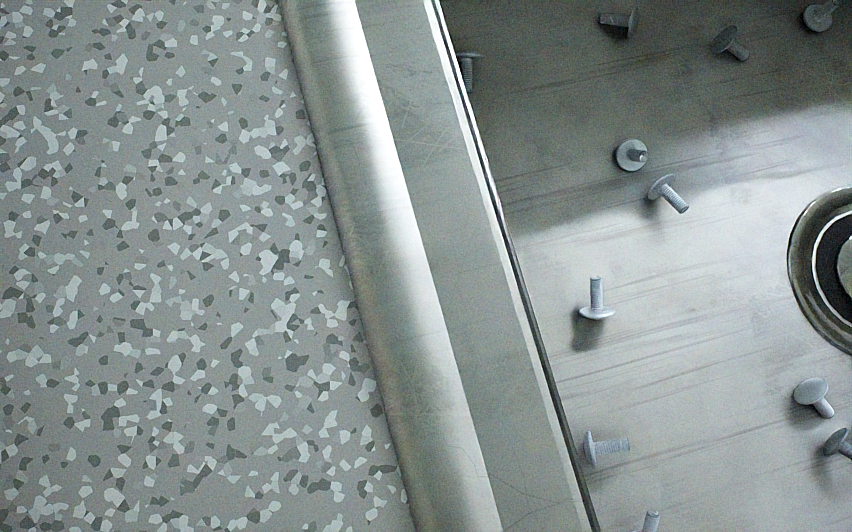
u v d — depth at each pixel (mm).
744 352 361
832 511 348
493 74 378
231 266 170
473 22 384
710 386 355
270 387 165
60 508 154
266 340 167
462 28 382
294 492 161
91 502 155
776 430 354
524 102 377
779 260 374
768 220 378
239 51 182
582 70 385
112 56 178
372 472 163
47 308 163
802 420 357
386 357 166
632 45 392
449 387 166
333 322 170
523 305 174
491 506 162
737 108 391
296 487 161
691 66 393
